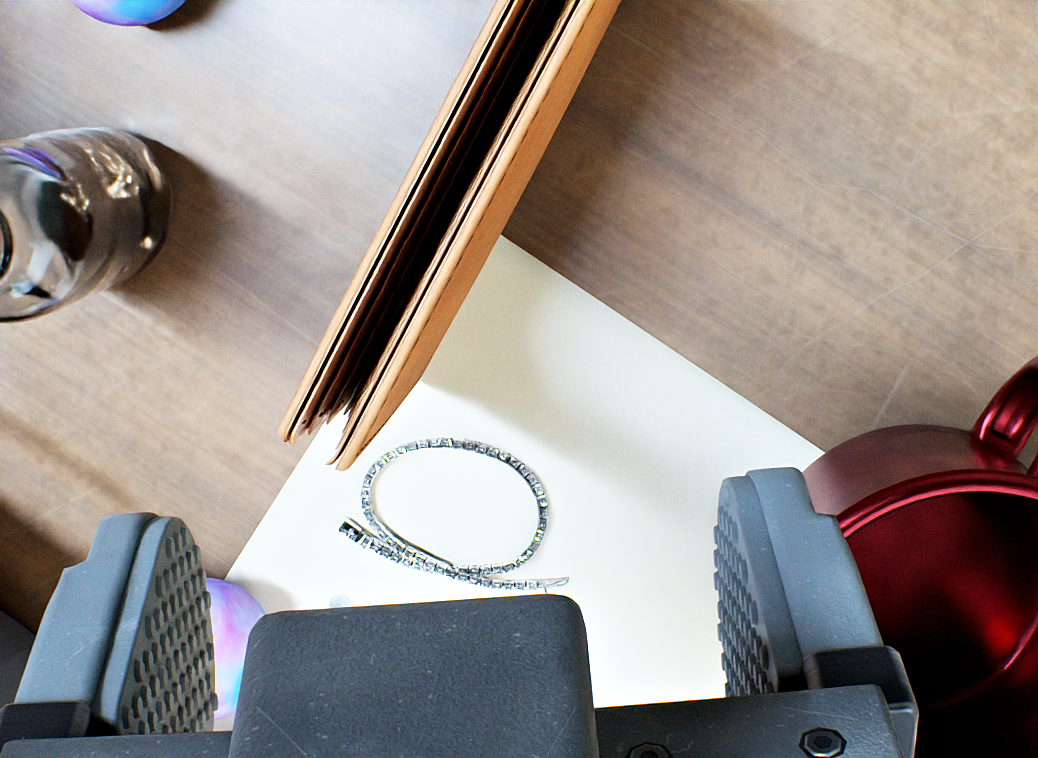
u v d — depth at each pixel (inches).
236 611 15.17
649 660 15.89
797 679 7.06
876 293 14.99
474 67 11.29
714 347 15.24
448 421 15.63
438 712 5.30
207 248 15.54
